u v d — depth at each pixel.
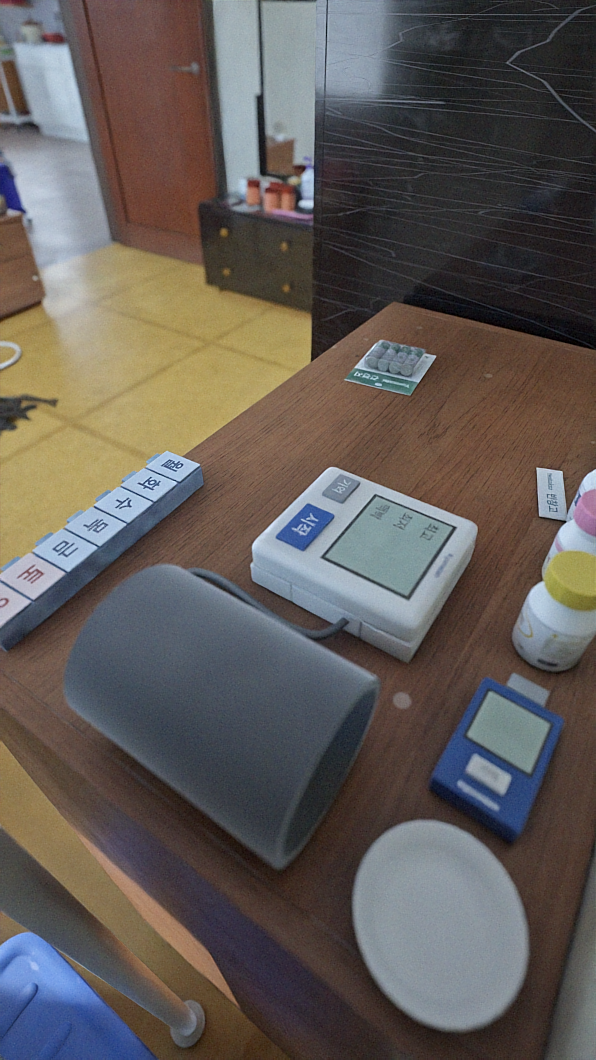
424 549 0.410
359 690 0.271
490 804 0.306
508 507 0.514
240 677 0.271
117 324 3.022
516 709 0.345
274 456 0.571
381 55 0.721
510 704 0.348
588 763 0.342
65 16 3.218
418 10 0.674
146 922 1.070
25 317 3.082
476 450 0.578
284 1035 0.646
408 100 0.732
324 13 0.731
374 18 0.703
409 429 0.607
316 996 0.309
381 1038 0.265
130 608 0.302
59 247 3.938
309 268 2.850
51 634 0.411
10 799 1.232
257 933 0.300
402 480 0.542
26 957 0.829
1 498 1.971
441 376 0.692
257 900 0.290
